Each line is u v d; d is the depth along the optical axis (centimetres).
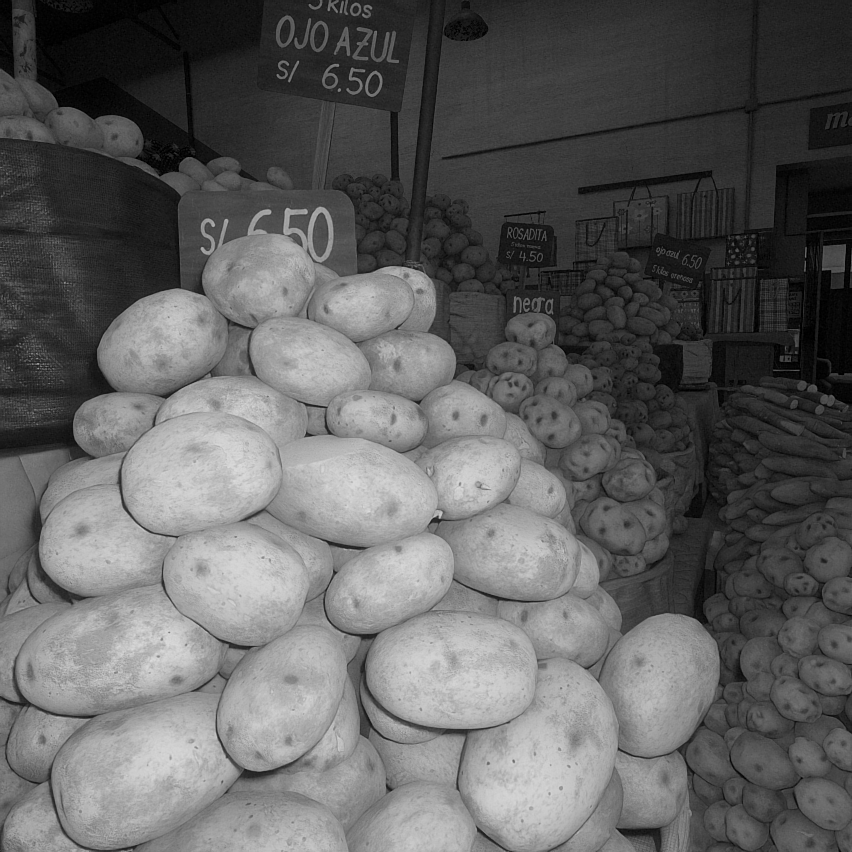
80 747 34.4
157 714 35.6
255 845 32.3
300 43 133.5
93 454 48.1
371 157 947.4
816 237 796.8
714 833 66.3
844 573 102.0
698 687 44.7
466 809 37.2
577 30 797.5
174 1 1072.0
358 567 39.7
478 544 43.2
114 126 84.9
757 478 162.0
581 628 44.5
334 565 45.8
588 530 95.7
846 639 63.4
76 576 36.9
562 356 105.8
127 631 35.8
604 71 789.3
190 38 1071.8
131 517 37.9
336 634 42.0
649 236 773.0
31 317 70.7
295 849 32.1
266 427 43.0
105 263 75.3
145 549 37.4
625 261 277.2
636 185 779.5
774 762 61.7
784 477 157.1
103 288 75.2
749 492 160.4
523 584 41.9
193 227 72.0
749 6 713.7
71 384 73.9
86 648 35.5
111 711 36.9
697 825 67.8
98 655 35.3
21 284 69.3
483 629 38.6
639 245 780.4
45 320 71.5
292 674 34.3
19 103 72.8
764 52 712.6
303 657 35.3
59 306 72.3
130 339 45.9
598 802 37.9
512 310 166.5
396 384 49.1
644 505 101.7
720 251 756.3
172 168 181.0
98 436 46.8
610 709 41.2
